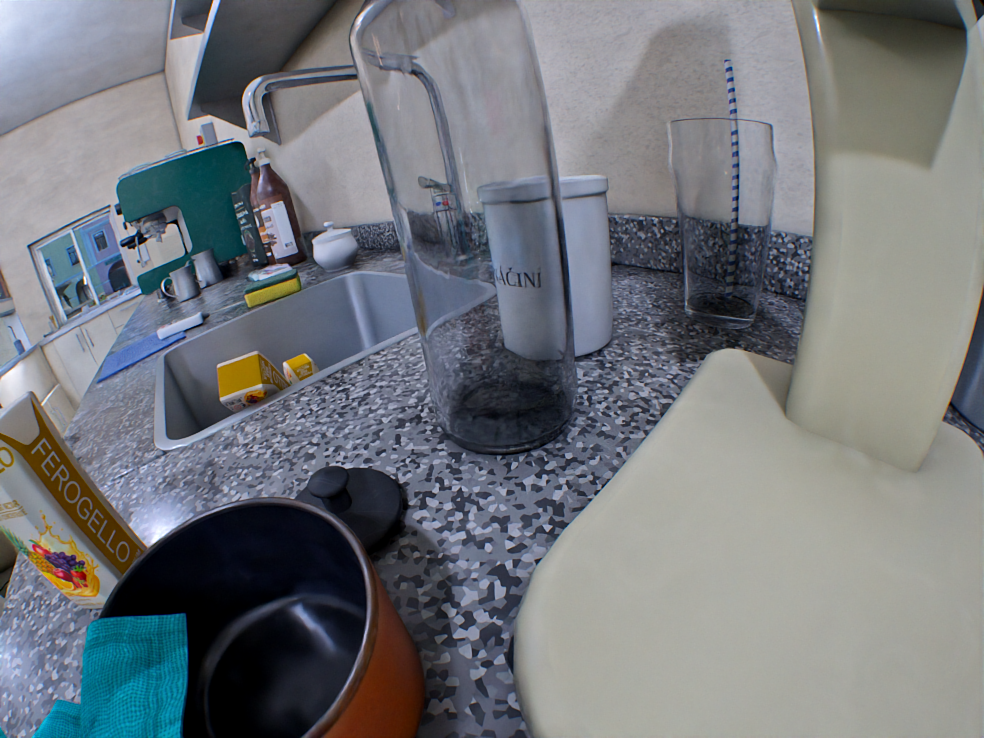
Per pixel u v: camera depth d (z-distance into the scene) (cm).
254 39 60.1
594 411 19.5
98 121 225.7
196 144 220.4
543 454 17.7
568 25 30.0
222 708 9.1
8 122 161.4
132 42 170.6
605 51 29.1
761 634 5.5
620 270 39.4
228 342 57.3
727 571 7.2
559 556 9.3
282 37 63.6
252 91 32.8
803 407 9.7
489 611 11.6
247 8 46.3
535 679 6.8
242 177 118.1
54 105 188.0
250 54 67.0
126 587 8.6
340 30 58.2
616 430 17.8
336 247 68.8
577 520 10.3
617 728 5.2
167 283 115.3
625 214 37.9
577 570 8.7
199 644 10.7
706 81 23.1
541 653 7.2
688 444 11.3
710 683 5.2
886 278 5.7
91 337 253.7
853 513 6.5
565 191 19.3
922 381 5.3
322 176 93.2
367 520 15.3
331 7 55.9
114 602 8.0
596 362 23.7
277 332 61.6
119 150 248.8
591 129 36.2
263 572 12.3
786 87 17.3
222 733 8.3
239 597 12.2
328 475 15.3
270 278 64.2
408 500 17.1
